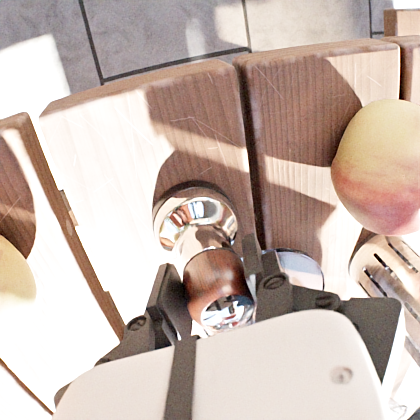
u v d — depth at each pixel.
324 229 0.267
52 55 0.789
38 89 0.824
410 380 2.461
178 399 0.078
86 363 0.288
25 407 0.310
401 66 0.216
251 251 0.154
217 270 0.159
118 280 0.247
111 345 0.282
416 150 0.165
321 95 0.208
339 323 0.088
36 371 0.282
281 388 0.074
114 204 0.216
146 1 0.775
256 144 0.220
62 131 0.185
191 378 0.085
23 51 0.764
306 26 0.889
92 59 0.820
